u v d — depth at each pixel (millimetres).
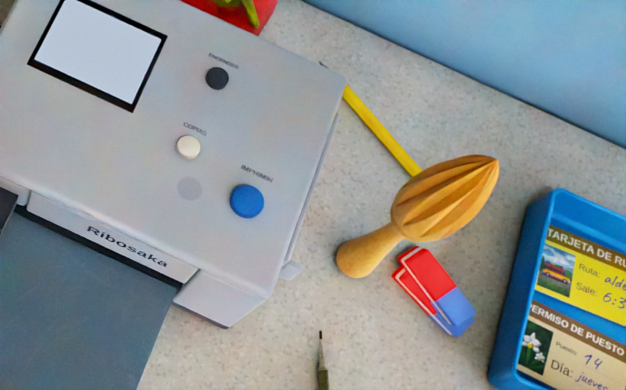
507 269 612
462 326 584
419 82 656
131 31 531
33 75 513
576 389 583
